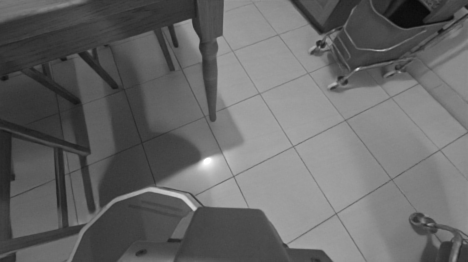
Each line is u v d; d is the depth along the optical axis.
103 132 0.955
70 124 0.966
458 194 0.890
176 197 0.604
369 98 1.082
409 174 0.919
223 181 0.883
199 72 1.116
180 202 0.598
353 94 1.089
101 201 0.831
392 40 0.781
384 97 1.088
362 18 0.829
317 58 1.187
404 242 0.805
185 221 0.113
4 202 0.482
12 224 0.787
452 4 0.694
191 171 0.893
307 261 0.070
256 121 1.004
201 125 0.986
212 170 0.898
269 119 1.011
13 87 1.039
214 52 0.491
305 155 0.940
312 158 0.935
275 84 1.100
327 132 0.992
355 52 0.923
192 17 0.389
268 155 0.934
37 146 0.917
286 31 1.269
